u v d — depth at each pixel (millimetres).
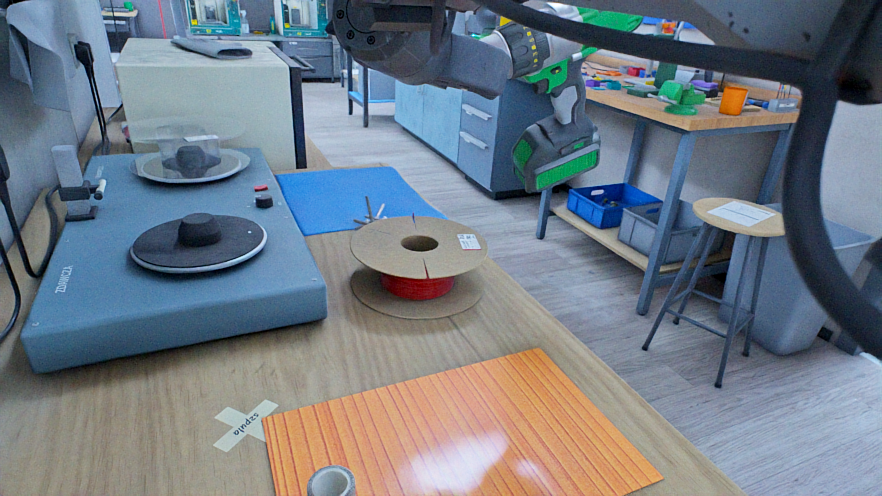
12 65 881
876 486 1651
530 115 3417
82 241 725
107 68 2170
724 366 1982
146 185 918
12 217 682
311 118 5336
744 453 1730
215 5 6676
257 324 647
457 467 499
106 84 2073
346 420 543
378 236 784
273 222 816
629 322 2370
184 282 647
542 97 3396
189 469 483
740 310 2139
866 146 2102
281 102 1205
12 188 884
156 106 1108
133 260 687
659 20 2885
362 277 799
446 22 316
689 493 492
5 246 816
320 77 7026
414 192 1136
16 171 915
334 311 720
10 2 1016
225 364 611
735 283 2322
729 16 121
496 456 513
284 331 673
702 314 2467
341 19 334
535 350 665
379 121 5398
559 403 583
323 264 834
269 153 1243
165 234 723
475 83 411
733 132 2154
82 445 501
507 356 651
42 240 851
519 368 632
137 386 573
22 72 883
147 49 1248
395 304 738
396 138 4865
